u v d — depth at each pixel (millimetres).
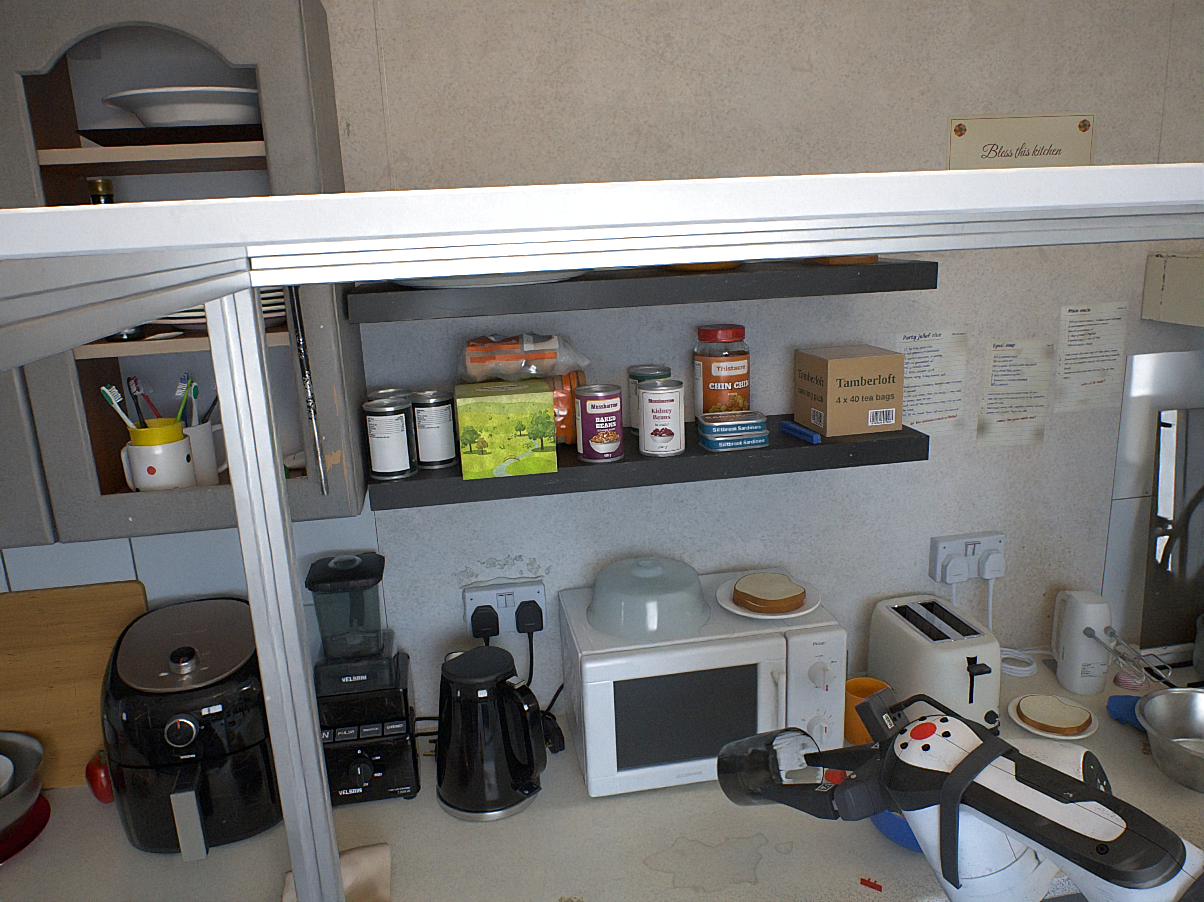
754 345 1637
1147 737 1580
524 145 1485
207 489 1223
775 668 1460
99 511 1204
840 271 1380
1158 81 1644
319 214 308
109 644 1540
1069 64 1607
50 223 294
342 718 1488
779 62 1521
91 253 300
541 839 1395
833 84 1546
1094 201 355
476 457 1334
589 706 1420
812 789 963
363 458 1388
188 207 300
